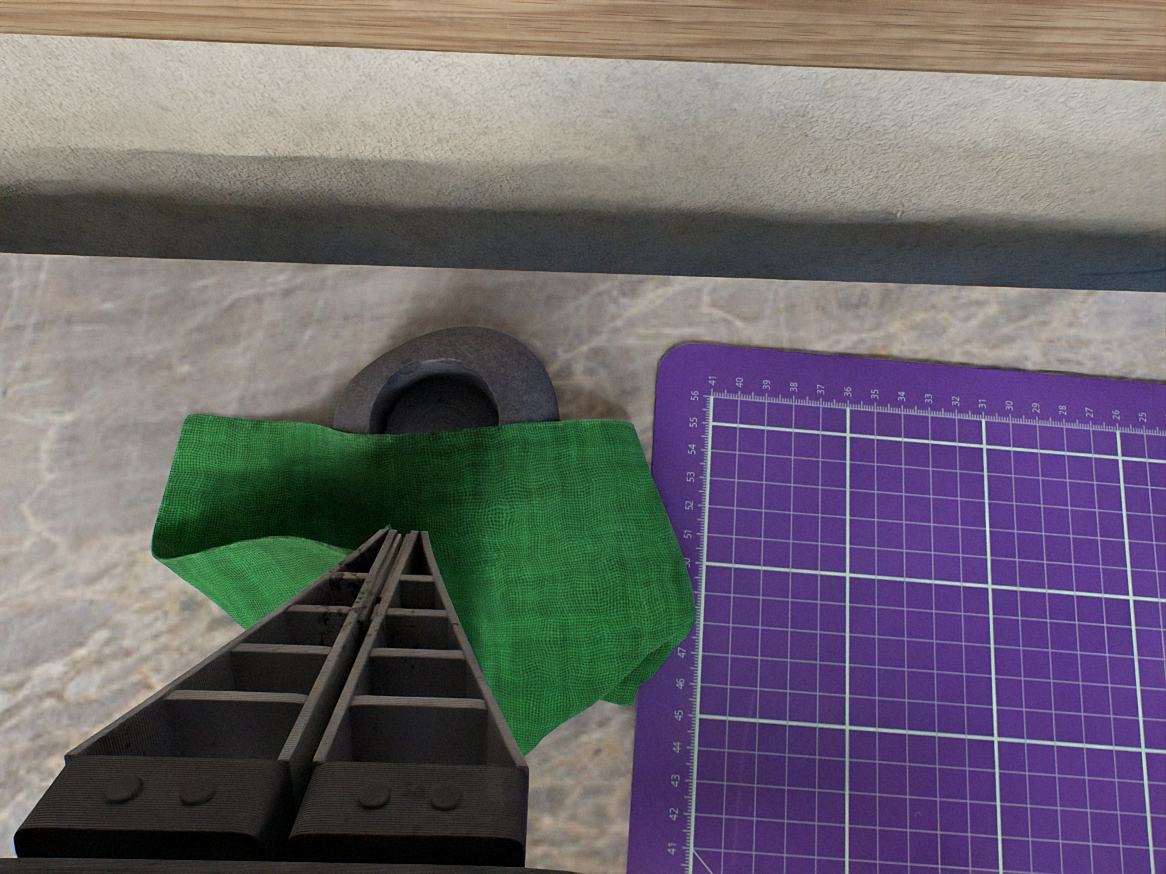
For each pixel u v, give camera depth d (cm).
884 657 26.5
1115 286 49.0
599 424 26.2
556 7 24.5
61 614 26.1
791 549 27.2
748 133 34.3
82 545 26.7
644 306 29.5
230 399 28.0
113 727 11.8
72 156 36.8
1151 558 27.7
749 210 40.7
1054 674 26.6
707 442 28.0
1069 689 26.5
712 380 28.5
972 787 25.7
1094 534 27.8
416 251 45.9
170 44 29.5
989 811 25.5
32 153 36.6
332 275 29.3
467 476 23.9
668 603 25.2
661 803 25.2
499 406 24.7
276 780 11.2
